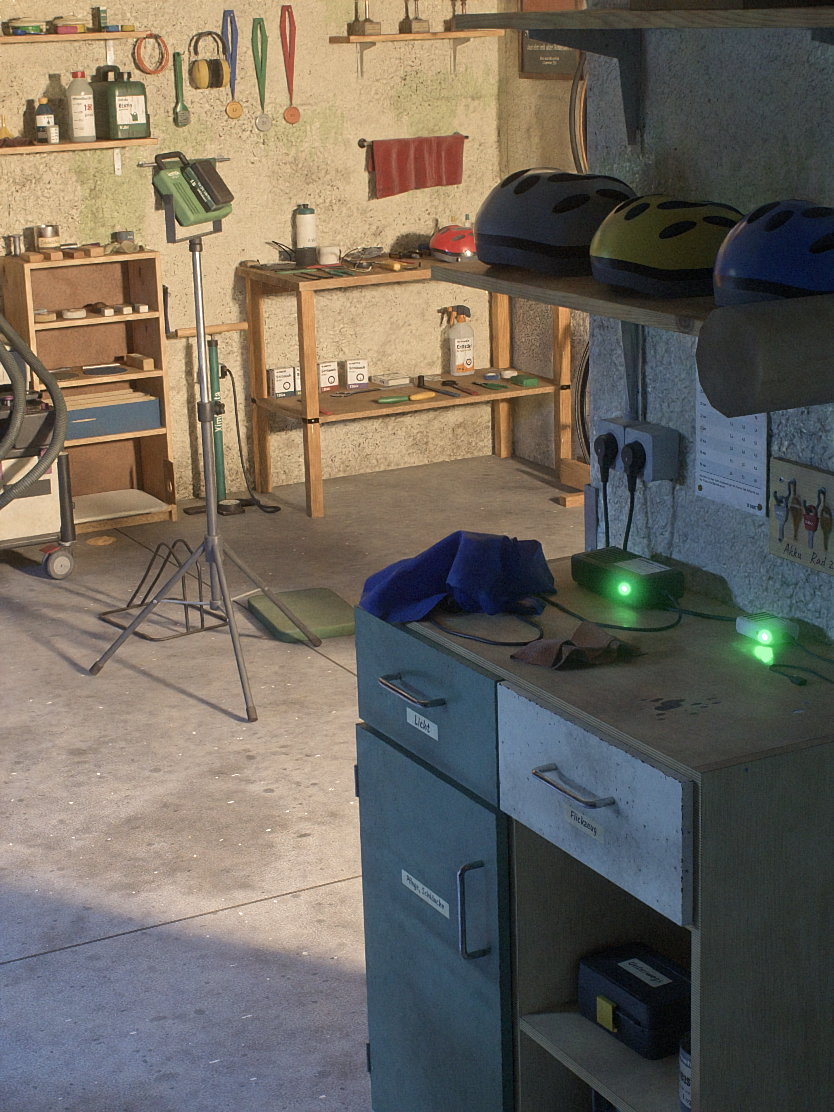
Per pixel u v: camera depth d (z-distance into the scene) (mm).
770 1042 2368
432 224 7632
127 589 6285
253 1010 3634
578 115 7177
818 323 448
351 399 7295
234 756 4862
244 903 4066
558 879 2691
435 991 2881
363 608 2915
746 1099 2370
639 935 2777
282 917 3999
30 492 6316
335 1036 3533
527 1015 2711
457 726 2700
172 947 3887
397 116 7466
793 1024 2378
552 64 7259
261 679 5409
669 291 2496
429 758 2790
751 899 2305
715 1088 2343
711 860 2265
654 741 2328
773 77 2578
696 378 2818
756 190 2647
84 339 7087
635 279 2501
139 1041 3539
